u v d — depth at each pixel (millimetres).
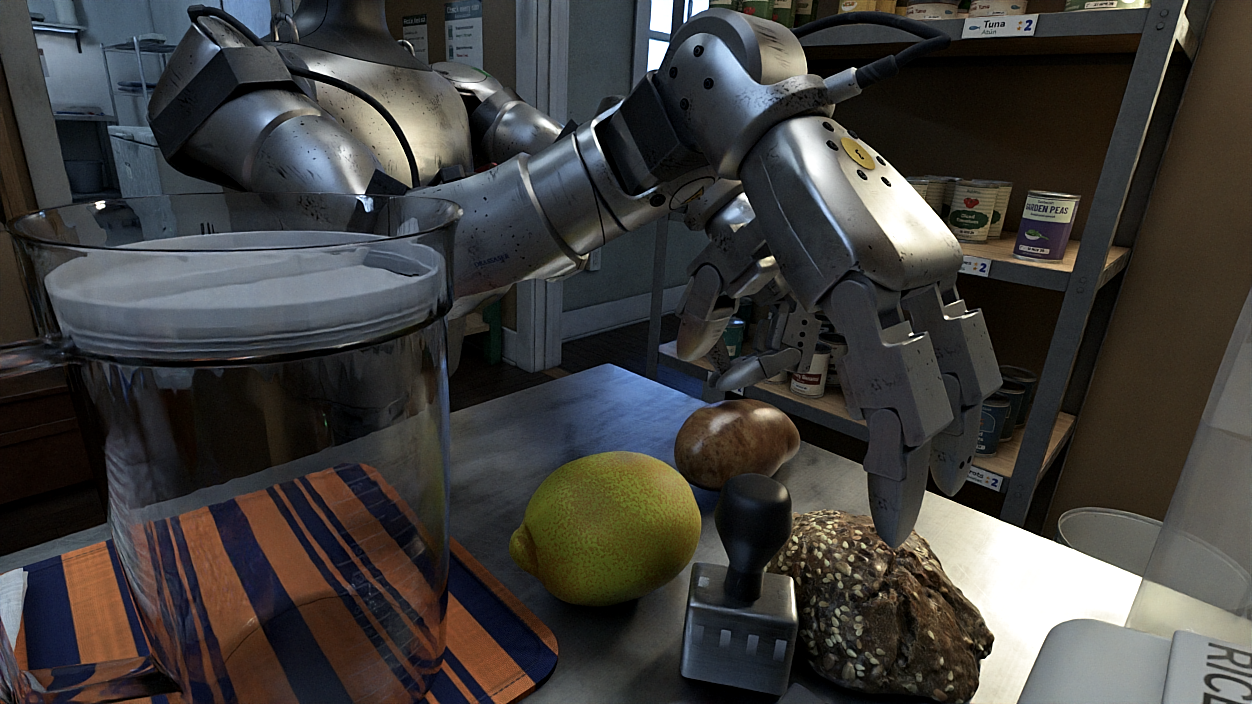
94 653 270
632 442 482
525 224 314
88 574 314
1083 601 340
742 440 402
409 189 348
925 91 1529
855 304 225
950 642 276
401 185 342
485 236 320
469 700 258
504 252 320
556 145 321
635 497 295
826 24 293
